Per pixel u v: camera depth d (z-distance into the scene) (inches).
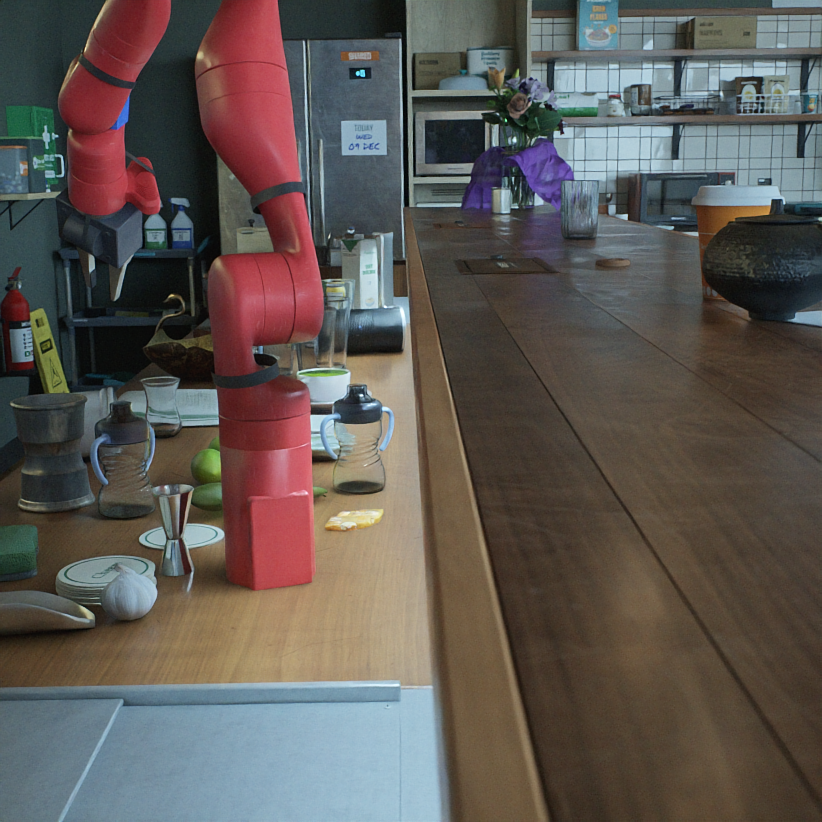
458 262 63.77
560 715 11.19
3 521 57.60
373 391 89.79
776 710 11.23
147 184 62.23
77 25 236.74
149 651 41.77
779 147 243.06
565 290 49.21
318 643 42.27
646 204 230.83
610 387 27.64
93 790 32.08
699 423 23.68
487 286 51.29
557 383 28.24
